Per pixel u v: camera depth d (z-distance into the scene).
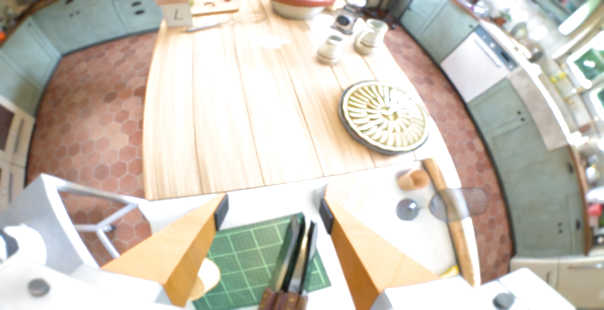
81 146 1.316
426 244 0.490
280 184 0.518
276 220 0.475
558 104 1.079
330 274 0.442
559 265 0.758
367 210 0.509
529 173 1.257
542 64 1.161
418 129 0.583
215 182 0.492
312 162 0.538
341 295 0.424
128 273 0.054
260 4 0.782
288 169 0.525
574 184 0.818
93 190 0.685
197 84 0.584
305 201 0.501
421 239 0.494
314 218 0.489
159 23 1.693
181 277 0.066
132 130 1.421
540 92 0.997
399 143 0.560
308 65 0.657
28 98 1.148
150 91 0.560
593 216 0.607
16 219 0.354
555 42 0.898
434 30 1.845
